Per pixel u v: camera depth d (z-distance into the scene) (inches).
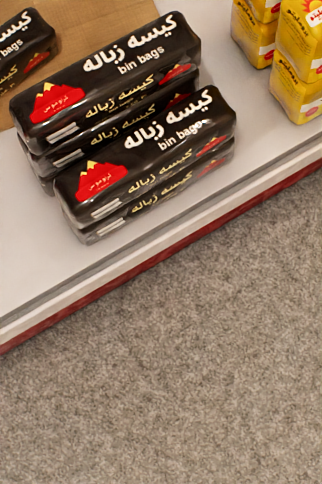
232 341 43.26
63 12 42.32
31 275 38.66
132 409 42.39
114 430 42.11
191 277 44.24
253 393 42.50
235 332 43.39
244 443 41.81
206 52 41.68
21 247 39.05
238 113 40.72
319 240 44.67
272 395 42.45
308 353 43.01
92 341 43.40
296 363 42.88
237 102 40.89
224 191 40.19
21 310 38.87
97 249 38.95
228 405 42.36
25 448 41.93
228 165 39.98
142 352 43.19
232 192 40.28
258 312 43.66
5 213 39.52
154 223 39.25
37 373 42.98
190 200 39.53
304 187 45.52
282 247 44.61
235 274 44.25
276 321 43.51
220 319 43.59
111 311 43.82
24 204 39.63
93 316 43.76
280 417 42.13
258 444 41.78
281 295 43.88
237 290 44.00
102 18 42.18
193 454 41.71
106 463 41.66
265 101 40.88
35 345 43.39
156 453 41.76
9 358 43.22
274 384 42.60
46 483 41.43
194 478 41.38
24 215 39.48
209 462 41.58
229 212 43.50
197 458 41.65
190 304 43.84
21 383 42.85
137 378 42.82
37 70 41.43
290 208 45.20
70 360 43.14
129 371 42.93
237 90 41.07
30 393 42.70
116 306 43.89
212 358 43.04
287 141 40.27
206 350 43.16
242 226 44.97
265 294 43.92
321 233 44.78
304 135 40.35
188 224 39.23
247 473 41.39
